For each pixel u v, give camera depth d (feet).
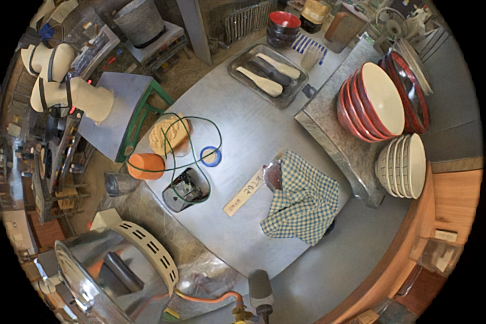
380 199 0.702
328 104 0.785
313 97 0.804
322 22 1.151
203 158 1.051
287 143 1.186
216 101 1.232
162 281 0.668
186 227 1.099
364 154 0.745
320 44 1.341
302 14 1.153
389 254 0.331
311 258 0.948
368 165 0.735
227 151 1.178
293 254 1.061
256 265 1.051
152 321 0.317
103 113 1.351
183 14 2.331
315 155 1.173
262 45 1.198
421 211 0.303
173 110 1.225
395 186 0.464
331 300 0.425
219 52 4.240
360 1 6.423
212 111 1.220
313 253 0.984
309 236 1.022
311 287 0.655
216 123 1.207
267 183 1.075
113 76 1.519
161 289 0.603
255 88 1.125
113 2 1.272
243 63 1.257
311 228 1.006
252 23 3.818
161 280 0.666
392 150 0.513
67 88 0.645
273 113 1.218
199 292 0.996
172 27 2.845
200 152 1.095
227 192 1.139
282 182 1.104
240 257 1.064
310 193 1.009
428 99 0.444
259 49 1.245
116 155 1.365
